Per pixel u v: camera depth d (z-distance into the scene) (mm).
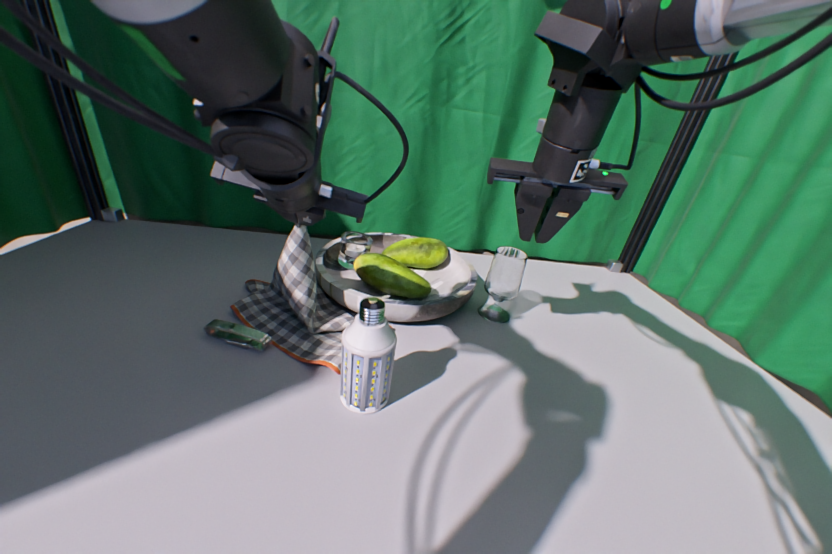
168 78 631
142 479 262
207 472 276
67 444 277
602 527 278
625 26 225
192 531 236
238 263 620
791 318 504
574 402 413
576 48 240
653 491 315
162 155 693
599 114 279
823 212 498
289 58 163
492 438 349
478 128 711
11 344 365
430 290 562
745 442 385
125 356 376
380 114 683
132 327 422
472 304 603
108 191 734
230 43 120
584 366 482
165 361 379
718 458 359
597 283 772
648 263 843
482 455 329
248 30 122
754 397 465
